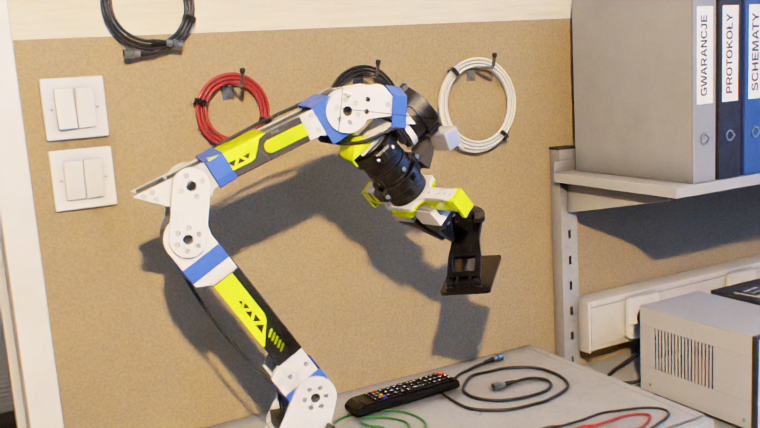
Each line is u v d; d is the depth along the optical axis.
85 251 1.281
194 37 1.319
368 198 1.250
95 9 1.246
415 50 1.505
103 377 1.316
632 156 1.514
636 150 1.504
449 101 1.550
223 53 1.344
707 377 1.469
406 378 1.560
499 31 1.583
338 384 1.513
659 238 1.842
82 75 1.249
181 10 1.305
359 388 1.526
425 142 1.180
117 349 1.321
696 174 1.405
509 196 1.640
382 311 1.537
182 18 1.287
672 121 1.424
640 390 1.440
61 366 1.285
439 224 1.161
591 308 1.694
